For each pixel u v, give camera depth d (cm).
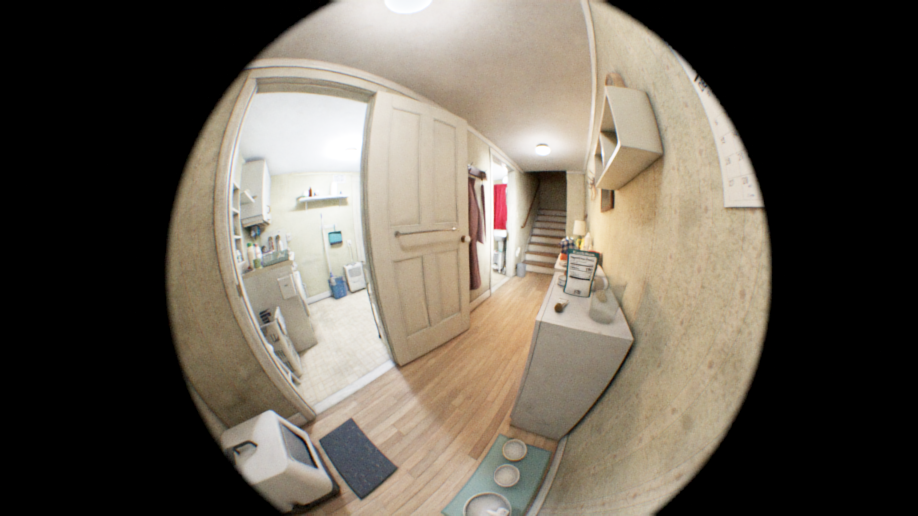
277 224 140.8
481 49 40.1
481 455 55.6
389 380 103.6
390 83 60.7
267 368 36.9
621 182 50.0
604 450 19.7
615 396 31.8
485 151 178.5
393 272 101.8
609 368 38.5
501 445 60.4
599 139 47.0
